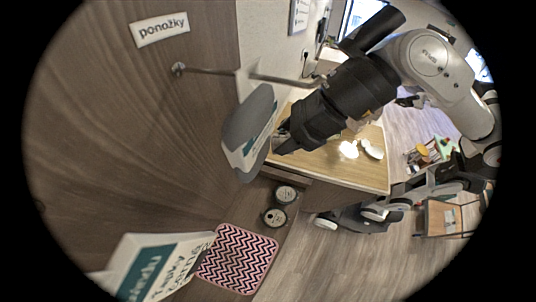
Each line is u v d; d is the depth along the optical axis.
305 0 0.379
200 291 0.230
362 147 0.557
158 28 0.071
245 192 0.463
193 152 0.180
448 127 1.924
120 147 0.085
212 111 0.188
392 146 1.615
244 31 0.204
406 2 1.432
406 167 1.387
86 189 0.060
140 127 0.098
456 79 0.072
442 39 0.058
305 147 0.204
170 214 0.164
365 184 0.446
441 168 0.382
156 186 0.132
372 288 0.564
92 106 0.057
